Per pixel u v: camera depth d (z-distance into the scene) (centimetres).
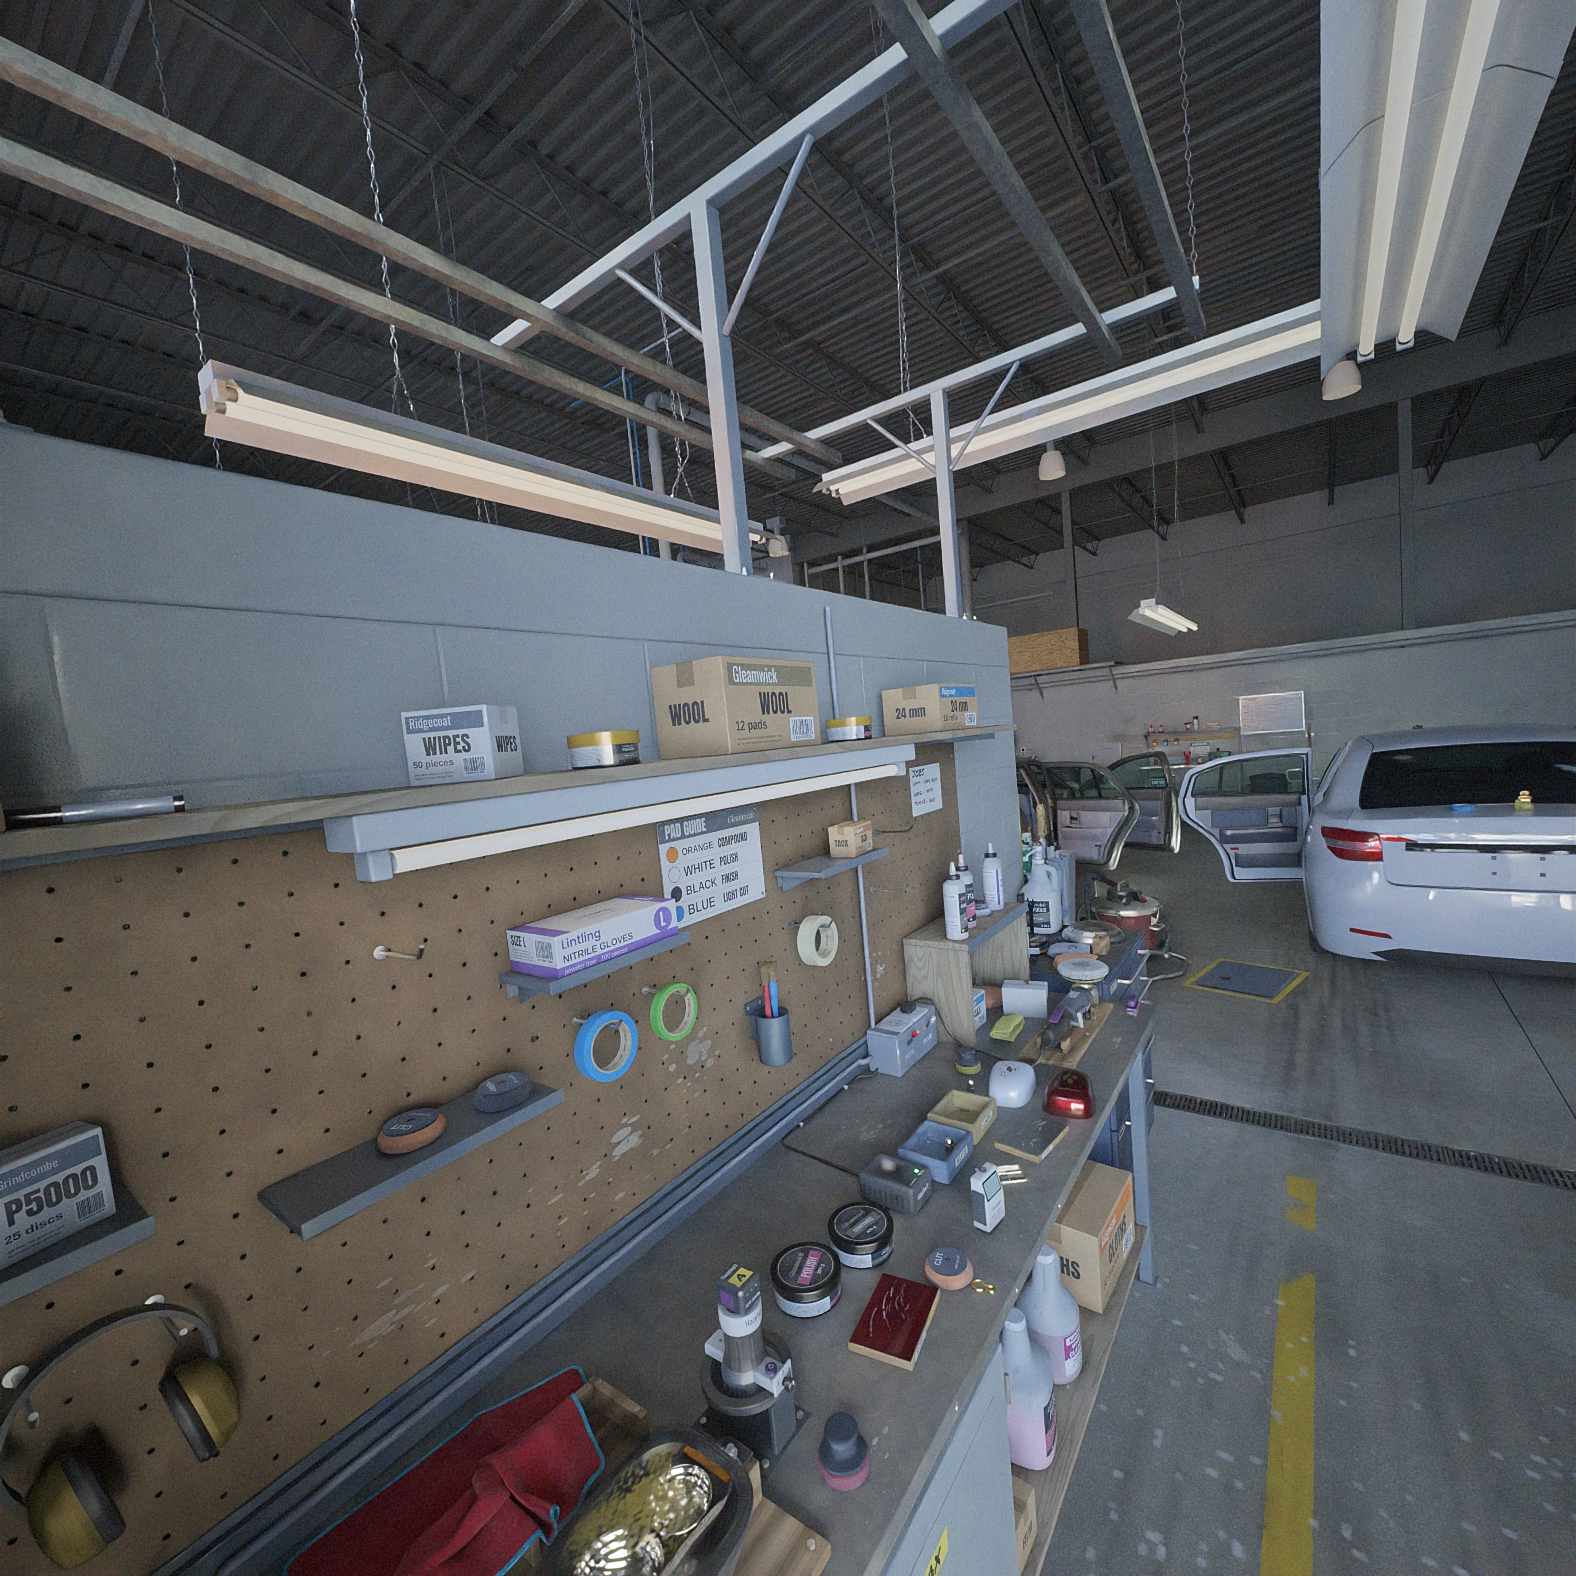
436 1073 101.7
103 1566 73.3
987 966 249.6
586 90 457.2
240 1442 82.6
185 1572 78.9
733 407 173.2
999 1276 119.1
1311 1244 237.4
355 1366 92.4
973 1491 106.8
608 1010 117.6
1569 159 592.4
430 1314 100.2
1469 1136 285.7
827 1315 114.3
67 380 634.9
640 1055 131.8
